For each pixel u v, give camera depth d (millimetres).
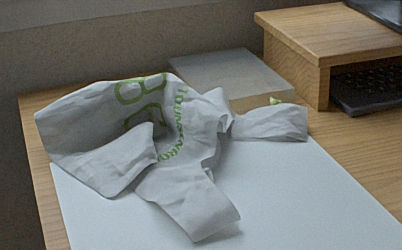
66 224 700
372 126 889
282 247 653
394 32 964
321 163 800
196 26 1125
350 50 897
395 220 685
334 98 947
